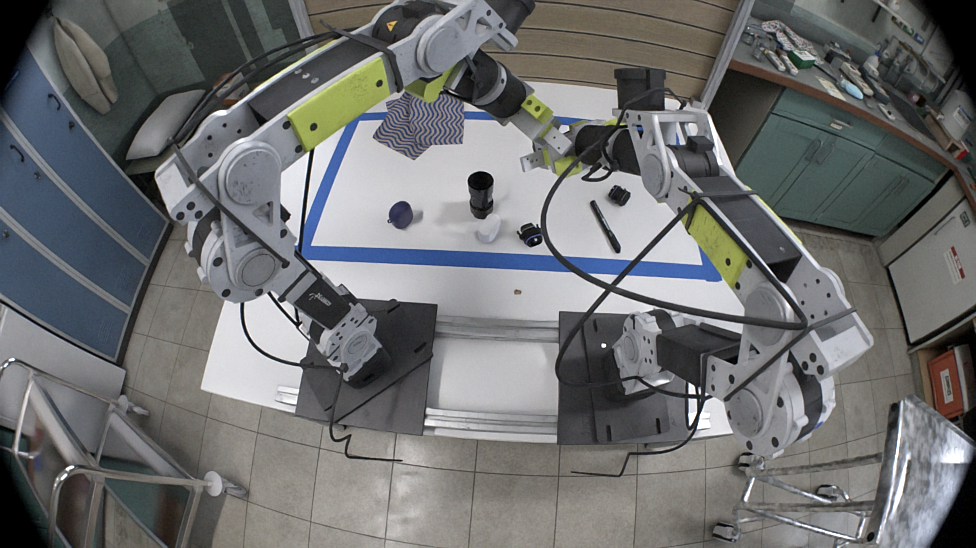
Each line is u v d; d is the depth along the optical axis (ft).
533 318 2.252
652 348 1.341
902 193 4.009
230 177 0.667
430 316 2.139
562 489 3.949
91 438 3.341
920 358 3.950
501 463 4.118
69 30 2.706
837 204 4.749
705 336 1.198
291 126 0.752
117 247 4.414
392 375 1.948
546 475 4.036
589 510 3.811
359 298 2.196
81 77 3.397
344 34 0.859
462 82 1.149
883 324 4.646
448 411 1.910
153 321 4.939
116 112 4.742
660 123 1.240
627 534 3.634
